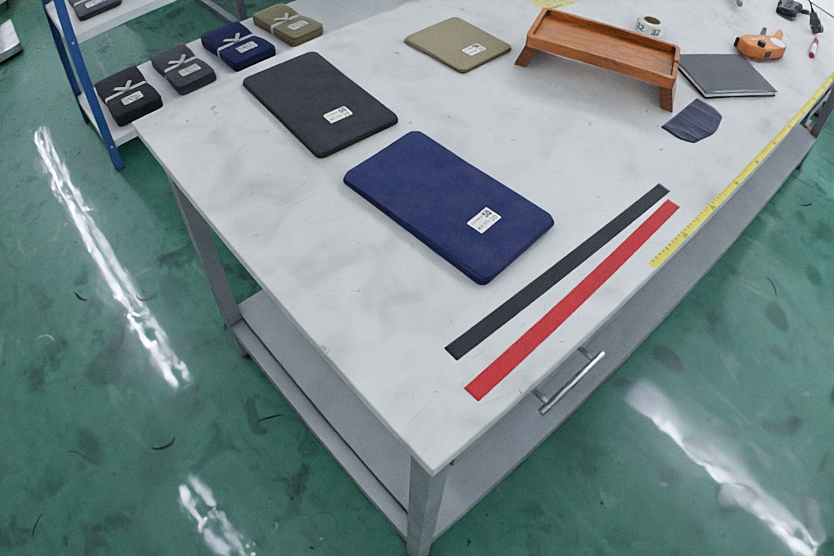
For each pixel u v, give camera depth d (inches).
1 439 57.02
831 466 58.38
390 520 48.45
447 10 51.32
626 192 36.95
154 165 86.02
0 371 62.54
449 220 33.91
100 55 107.41
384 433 52.97
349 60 45.37
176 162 37.41
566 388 33.52
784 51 50.11
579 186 37.08
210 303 70.55
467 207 34.59
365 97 41.33
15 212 79.40
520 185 36.89
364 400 27.85
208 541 52.85
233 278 73.06
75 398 61.36
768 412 63.18
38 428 58.53
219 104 41.47
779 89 46.93
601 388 65.14
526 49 44.32
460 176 36.22
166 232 77.53
